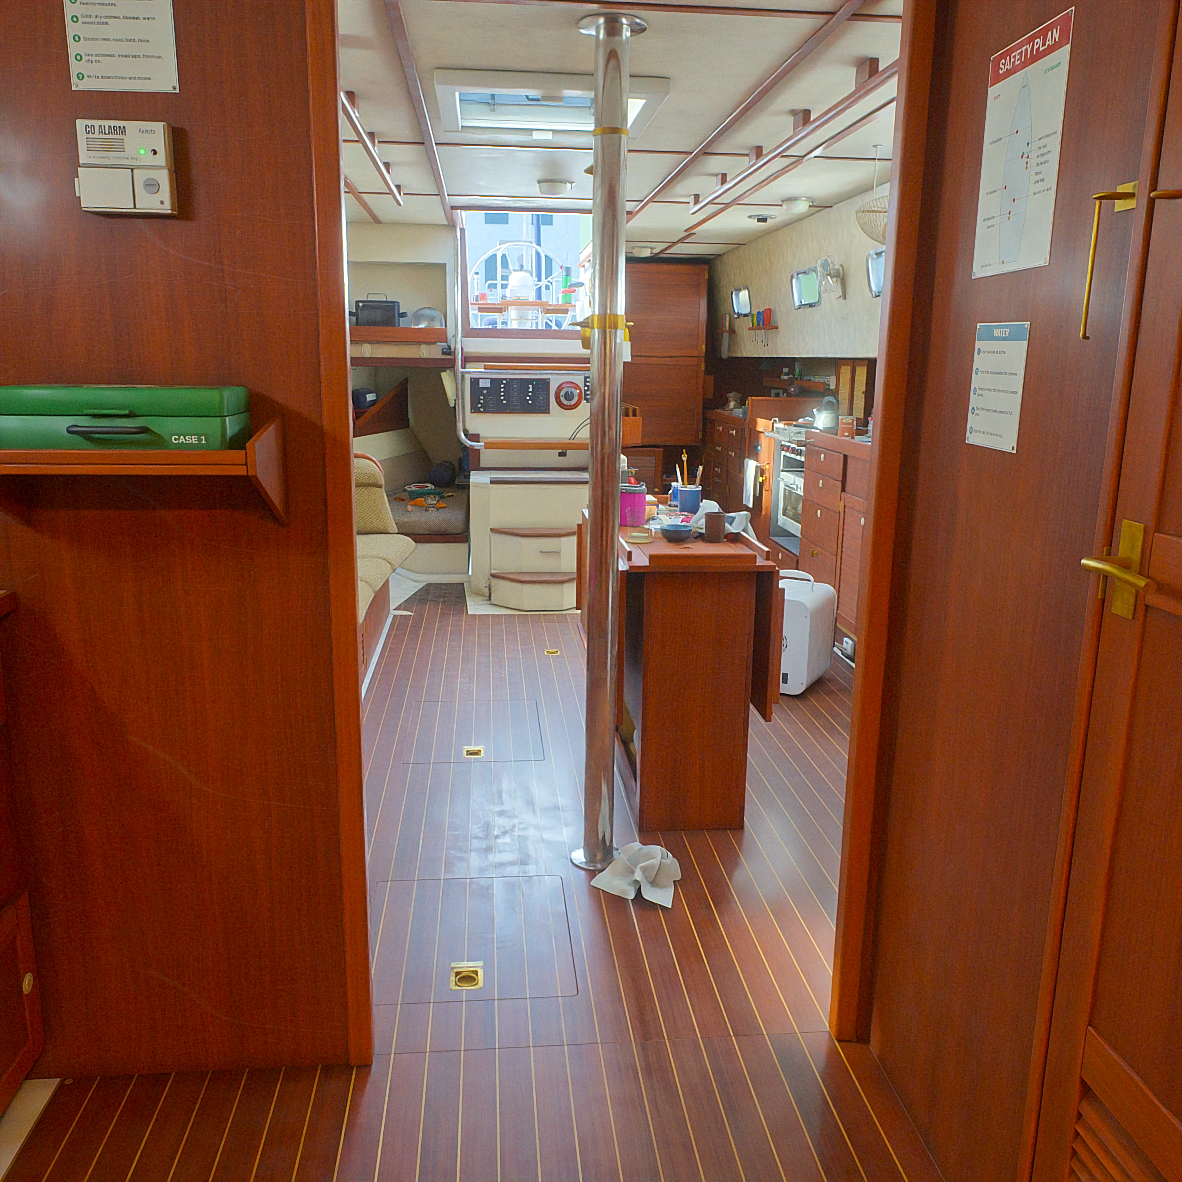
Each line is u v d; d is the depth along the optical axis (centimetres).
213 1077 183.2
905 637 176.2
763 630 279.2
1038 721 133.8
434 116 311.6
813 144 343.6
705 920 236.8
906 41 158.7
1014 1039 140.5
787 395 746.9
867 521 176.4
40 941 176.5
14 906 166.3
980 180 148.3
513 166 391.6
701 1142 169.7
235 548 165.3
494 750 337.1
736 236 603.2
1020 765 138.4
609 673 251.3
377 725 358.2
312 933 181.1
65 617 165.0
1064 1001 127.1
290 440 162.5
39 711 167.9
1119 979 117.1
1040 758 133.4
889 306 166.3
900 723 178.6
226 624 167.8
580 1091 181.1
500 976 214.3
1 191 150.7
